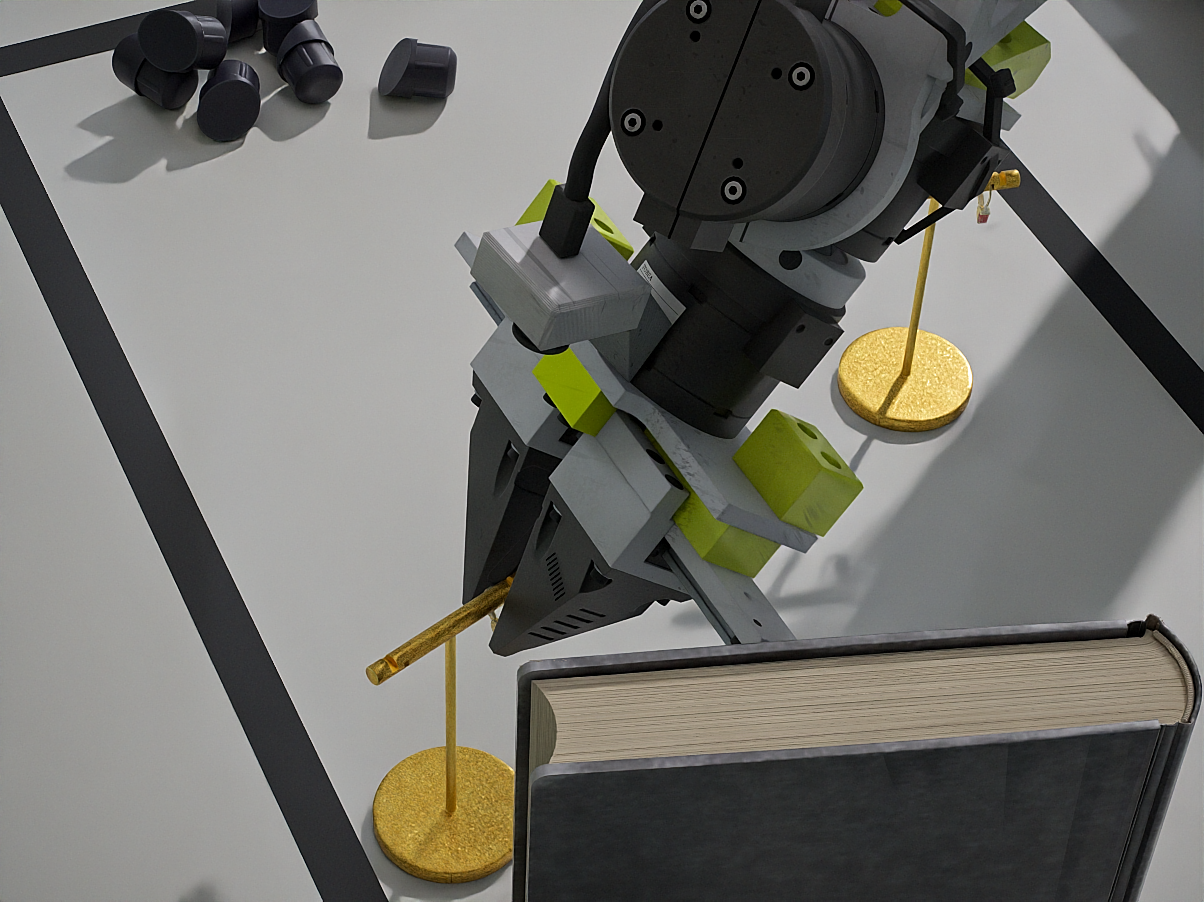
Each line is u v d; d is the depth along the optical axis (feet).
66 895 2.879
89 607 3.151
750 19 2.268
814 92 2.245
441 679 3.098
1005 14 2.418
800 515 2.550
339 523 3.256
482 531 2.777
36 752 3.006
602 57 3.887
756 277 2.538
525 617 2.708
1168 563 3.264
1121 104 3.860
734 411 2.618
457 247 2.901
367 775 3.002
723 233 2.349
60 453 3.316
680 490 2.543
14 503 3.257
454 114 3.787
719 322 2.563
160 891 2.887
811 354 2.571
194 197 3.647
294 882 2.901
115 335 3.459
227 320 3.487
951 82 2.376
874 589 3.217
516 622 2.723
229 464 3.314
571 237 2.424
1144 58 3.934
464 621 2.724
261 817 2.958
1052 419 3.423
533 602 2.694
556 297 2.394
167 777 2.989
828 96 2.243
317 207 3.643
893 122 2.386
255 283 3.536
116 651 3.108
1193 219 3.696
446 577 3.204
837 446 3.376
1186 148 3.799
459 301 3.528
